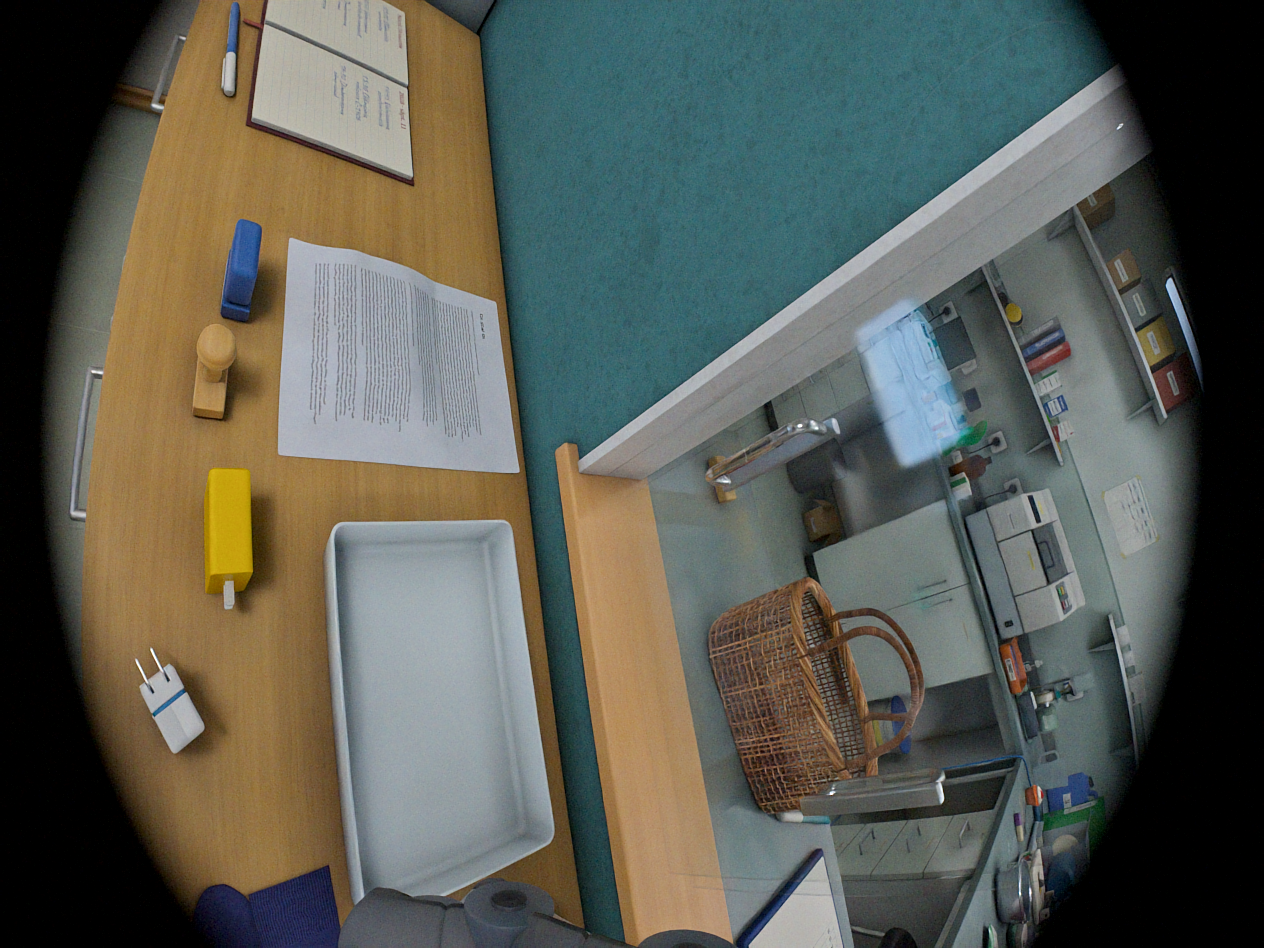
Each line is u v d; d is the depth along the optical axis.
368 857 0.403
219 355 0.390
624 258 0.569
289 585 0.436
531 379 0.685
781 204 0.429
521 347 0.710
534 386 0.678
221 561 0.356
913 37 0.353
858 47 0.385
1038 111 0.289
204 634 0.377
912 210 0.349
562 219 0.665
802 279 0.409
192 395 0.424
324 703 0.424
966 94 0.324
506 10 0.858
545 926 0.077
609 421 0.564
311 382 0.503
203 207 0.477
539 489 0.649
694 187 0.502
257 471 0.446
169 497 0.388
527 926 0.078
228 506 0.371
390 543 0.506
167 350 0.418
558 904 0.505
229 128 0.520
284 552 0.441
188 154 0.478
